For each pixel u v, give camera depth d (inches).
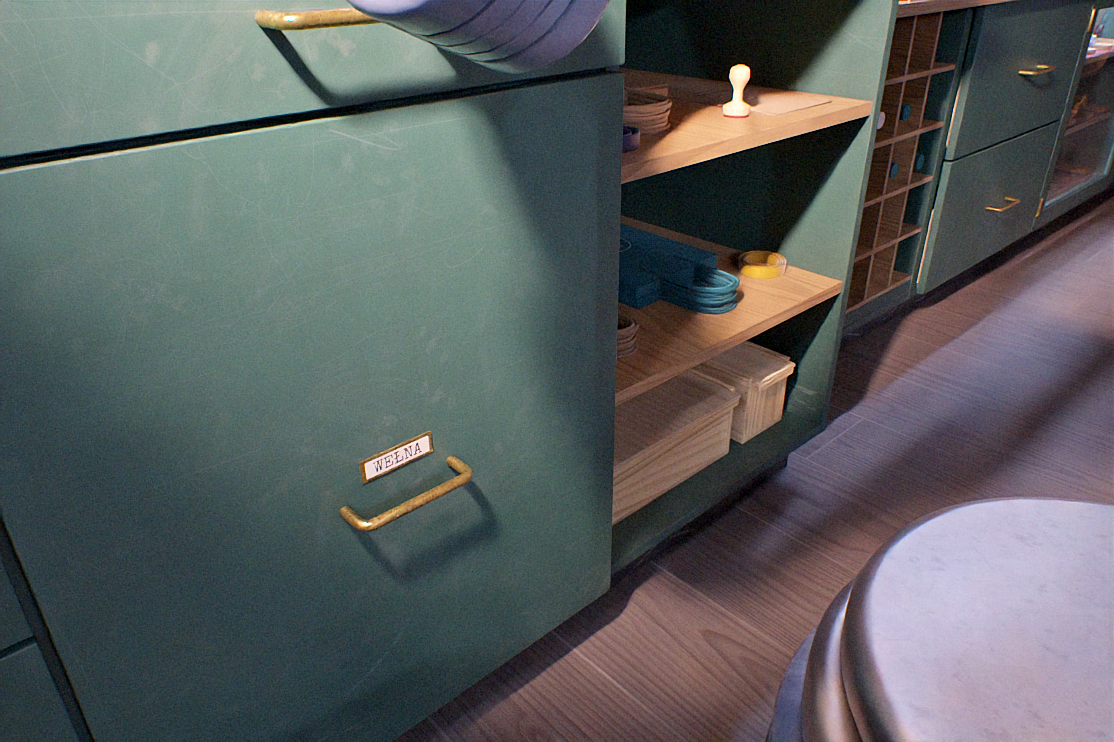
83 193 18.55
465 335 27.95
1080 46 78.07
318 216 22.70
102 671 22.99
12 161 18.15
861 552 48.01
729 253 52.37
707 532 49.78
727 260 51.26
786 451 50.47
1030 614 28.65
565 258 30.00
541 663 40.98
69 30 17.31
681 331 42.19
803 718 30.27
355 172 23.01
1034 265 88.61
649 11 51.95
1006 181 77.03
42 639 22.30
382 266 24.70
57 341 19.25
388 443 27.27
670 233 56.01
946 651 27.22
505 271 28.19
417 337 26.56
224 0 19.17
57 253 18.61
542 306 30.05
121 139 18.72
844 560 47.42
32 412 19.41
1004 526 32.89
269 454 24.27
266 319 22.70
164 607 23.64
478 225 26.68
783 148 48.03
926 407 62.51
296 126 21.40
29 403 19.30
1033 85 73.37
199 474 22.94
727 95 44.84
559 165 28.21
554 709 38.53
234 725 26.93
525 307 29.46
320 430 25.22
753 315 43.85
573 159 28.56
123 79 18.31
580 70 27.40
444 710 38.56
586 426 34.36
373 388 26.06
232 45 19.63
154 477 22.06
